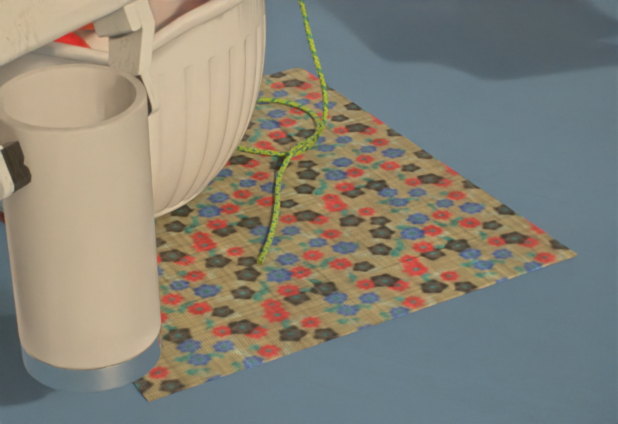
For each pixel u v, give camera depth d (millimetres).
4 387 719
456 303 772
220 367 726
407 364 725
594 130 947
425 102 992
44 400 709
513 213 852
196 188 849
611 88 1003
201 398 706
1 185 548
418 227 841
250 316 766
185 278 801
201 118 801
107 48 956
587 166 903
